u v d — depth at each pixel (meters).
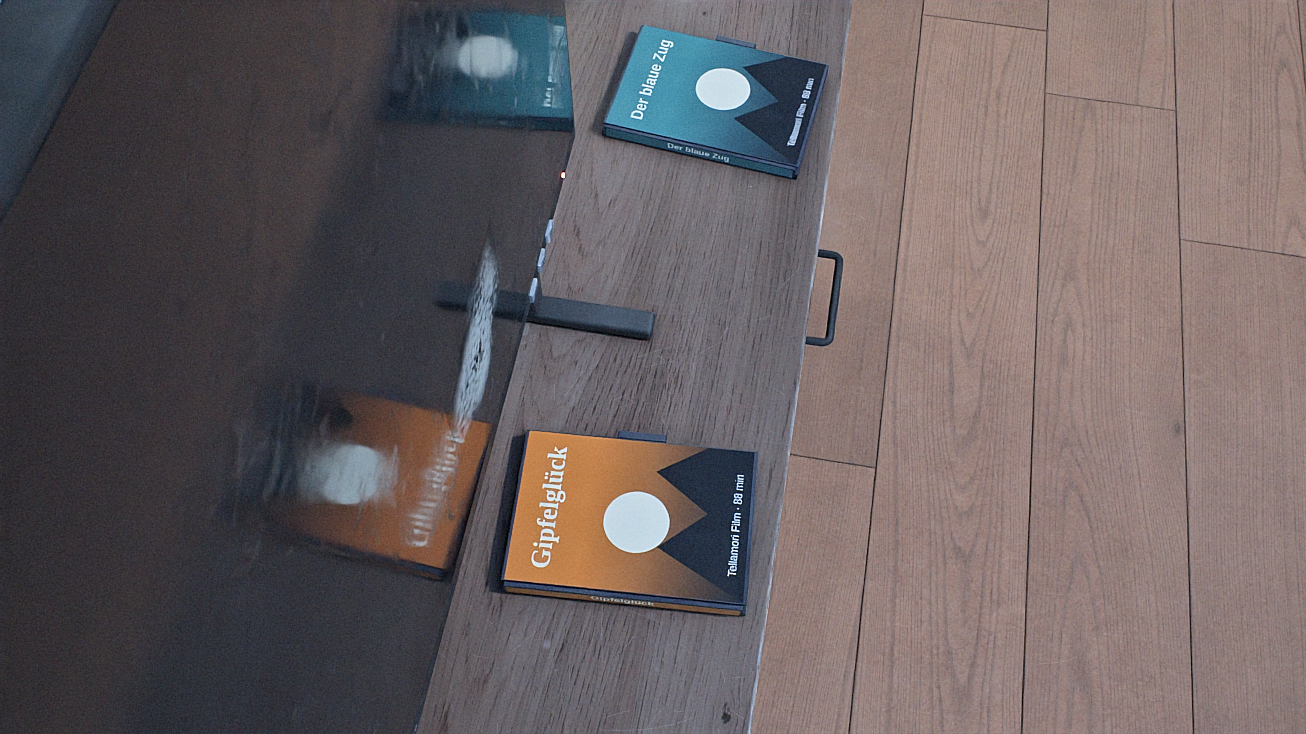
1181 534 1.562
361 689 0.732
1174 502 1.582
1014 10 1.987
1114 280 1.742
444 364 0.806
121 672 0.433
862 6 1.990
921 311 1.718
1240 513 1.575
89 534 0.398
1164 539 1.558
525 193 0.970
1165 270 1.751
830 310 1.344
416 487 0.784
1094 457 1.612
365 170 0.601
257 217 0.487
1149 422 1.636
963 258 1.760
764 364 1.103
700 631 0.987
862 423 1.635
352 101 0.569
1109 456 1.613
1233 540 1.558
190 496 0.466
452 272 0.790
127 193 0.389
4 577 0.355
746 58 1.256
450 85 0.721
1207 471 1.603
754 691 0.965
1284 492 1.589
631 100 1.230
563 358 1.106
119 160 0.381
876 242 1.772
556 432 1.056
